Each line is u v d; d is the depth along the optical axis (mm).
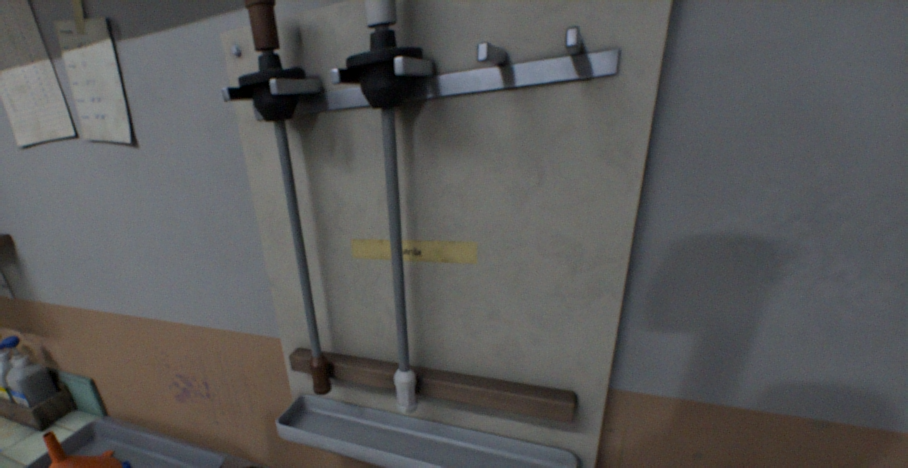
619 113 351
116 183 674
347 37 419
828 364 372
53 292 897
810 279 354
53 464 743
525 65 363
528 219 416
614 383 460
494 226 432
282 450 774
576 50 311
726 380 412
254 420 773
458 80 389
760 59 315
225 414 806
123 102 593
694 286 392
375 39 361
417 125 425
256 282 630
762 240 357
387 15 352
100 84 597
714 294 387
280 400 718
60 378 1024
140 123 601
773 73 315
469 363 511
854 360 363
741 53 318
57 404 1015
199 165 586
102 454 864
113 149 646
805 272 353
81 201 731
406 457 518
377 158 456
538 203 406
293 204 473
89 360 951
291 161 461
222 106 531
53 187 749
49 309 935
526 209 413
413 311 515
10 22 627
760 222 353
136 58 558
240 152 548
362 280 529
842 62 298
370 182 471
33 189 777
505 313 465
